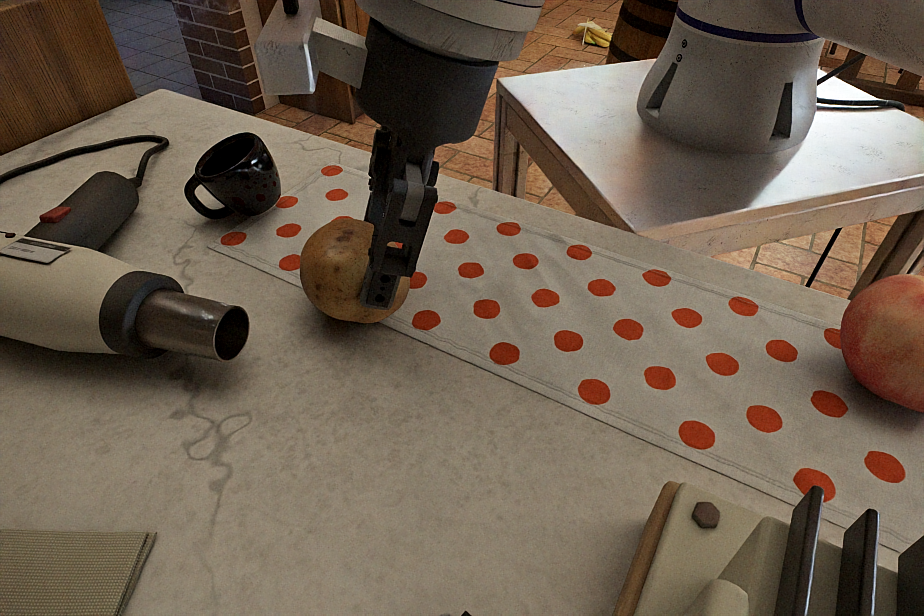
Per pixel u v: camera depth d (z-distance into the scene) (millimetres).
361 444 352
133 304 357
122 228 515
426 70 297
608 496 328
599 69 806
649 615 229
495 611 283
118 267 375
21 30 593
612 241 504
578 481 335
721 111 614
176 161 602
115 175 508
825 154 631
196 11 2495
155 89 2930
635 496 328
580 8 3944
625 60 1797
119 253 489
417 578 294
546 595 288
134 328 361
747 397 379
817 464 342
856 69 2852
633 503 325
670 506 275
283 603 285
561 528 314
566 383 387
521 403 375
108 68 680
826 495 328
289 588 290
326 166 594
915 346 329
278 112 2741
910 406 353
